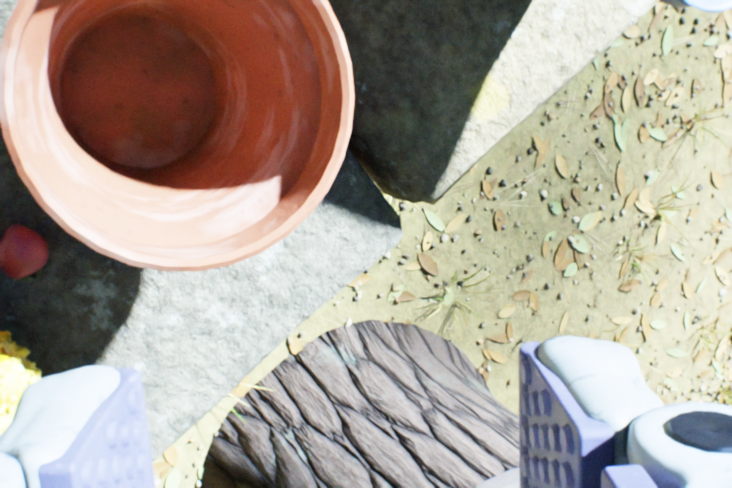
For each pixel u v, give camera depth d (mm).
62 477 78
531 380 98
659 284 1558
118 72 403
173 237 340
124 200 359
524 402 99
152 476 102
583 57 526
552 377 92
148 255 312
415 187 498
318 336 1281
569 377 90
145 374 442
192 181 393
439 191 498
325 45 336
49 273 413
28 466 78
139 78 408
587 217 1460
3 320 407
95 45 397
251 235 338
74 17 344
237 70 399
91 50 396
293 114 363
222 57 405
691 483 69
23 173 288
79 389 92
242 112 401
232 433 1218
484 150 507
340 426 1106
